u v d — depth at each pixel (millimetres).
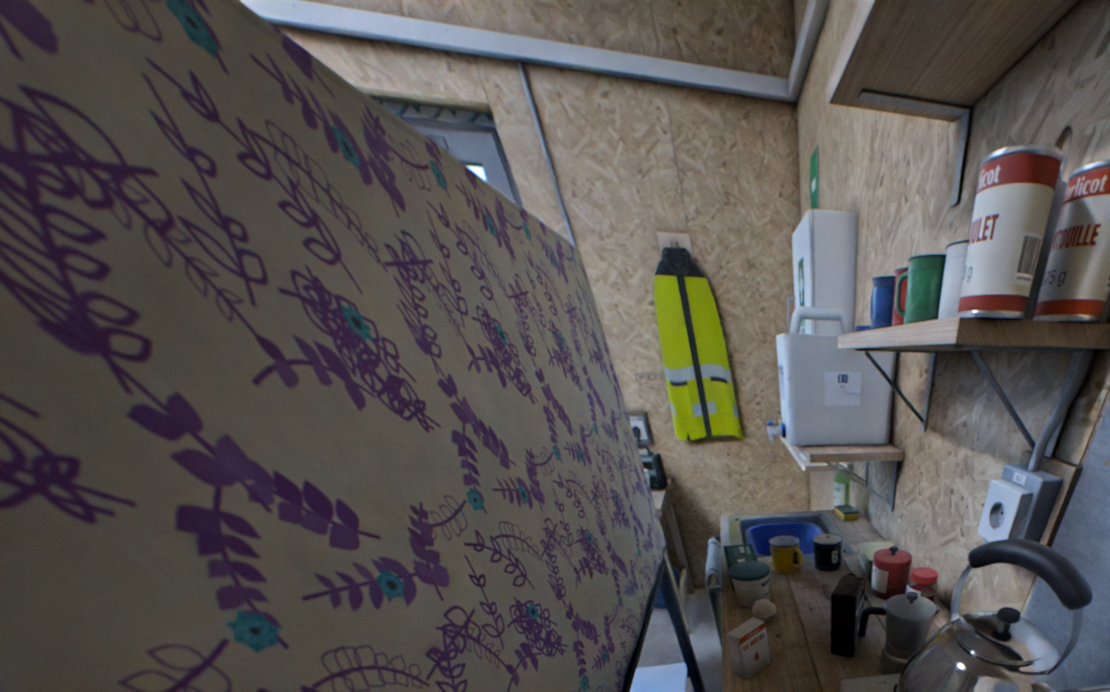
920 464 971
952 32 477
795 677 720
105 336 193
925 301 591
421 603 352
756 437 2271
